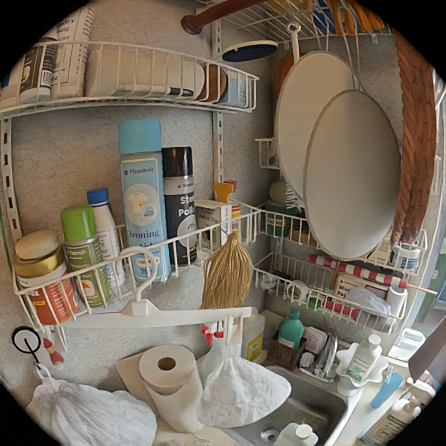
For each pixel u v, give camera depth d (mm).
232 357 376
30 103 173
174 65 288
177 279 530
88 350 384
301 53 484
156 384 382
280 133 294
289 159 301
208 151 513
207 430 489
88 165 330
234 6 284
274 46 245
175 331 560
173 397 376
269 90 621
